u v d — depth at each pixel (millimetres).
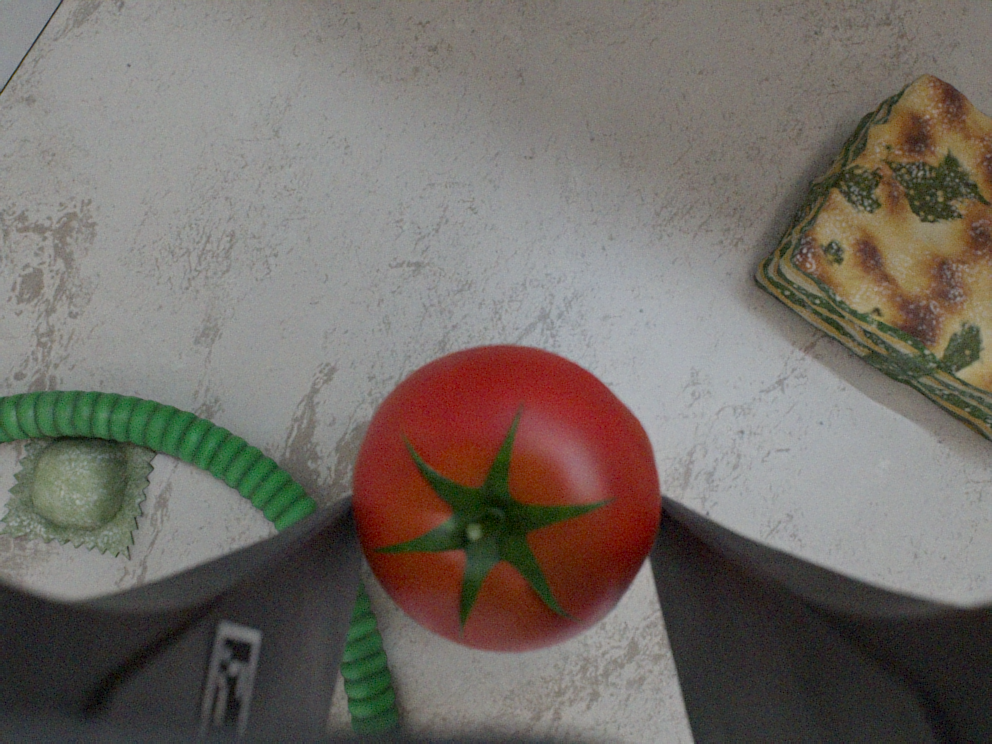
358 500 129
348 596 136
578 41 279
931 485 258
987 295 227
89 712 57
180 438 244
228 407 264
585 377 127
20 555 259
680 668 125
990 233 229
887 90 275
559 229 270
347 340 266
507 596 120
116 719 60
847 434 260
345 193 273
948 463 258
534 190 272
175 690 70
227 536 259
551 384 121
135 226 273
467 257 270
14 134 278
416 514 121
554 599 115
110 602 74
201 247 271
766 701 87
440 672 252
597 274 268
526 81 277
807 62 277
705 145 274
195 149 276
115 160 276
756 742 91
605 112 276
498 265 269
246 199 273
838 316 244
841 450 259
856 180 234
